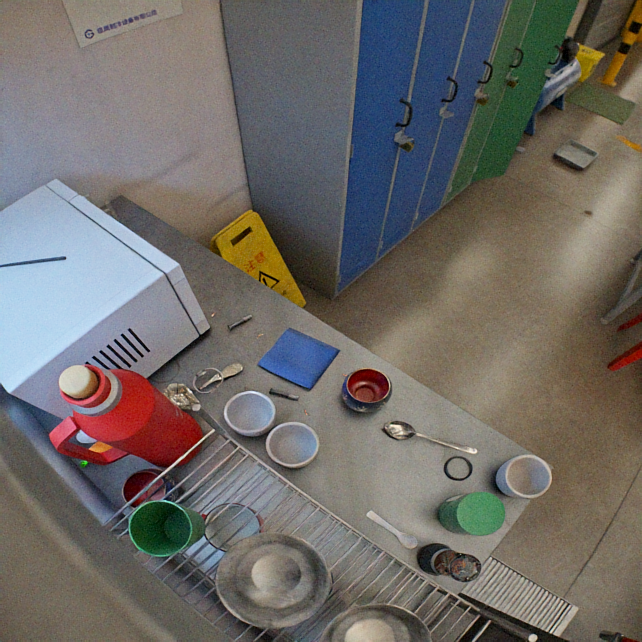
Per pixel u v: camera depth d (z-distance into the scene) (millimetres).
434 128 1474
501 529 692
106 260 688
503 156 2242
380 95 1061
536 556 1350
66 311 630
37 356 585
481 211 2335
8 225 744
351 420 813
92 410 475
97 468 745
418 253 2142
